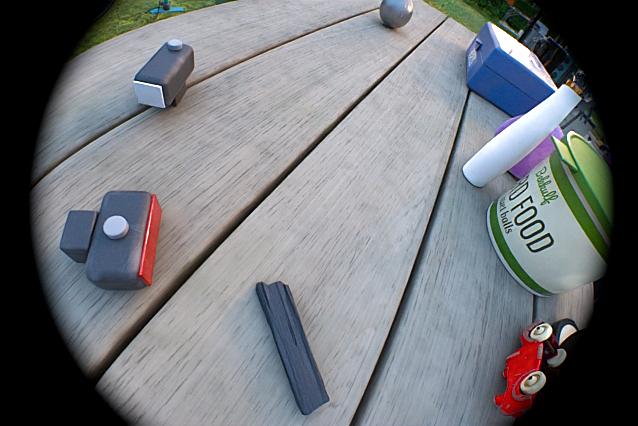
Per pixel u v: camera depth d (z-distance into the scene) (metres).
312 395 0.137
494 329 0.207
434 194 0.275
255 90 0.278
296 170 0.235
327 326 0.170
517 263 0.236
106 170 0.179
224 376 0.137
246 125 0.246
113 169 0.181
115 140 0.194
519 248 0.231
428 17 0.713
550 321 0.232
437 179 0.291
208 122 0.234
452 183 0.296
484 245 0.258
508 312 0.222
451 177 0.302
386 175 0.268
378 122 0.315
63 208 0.154
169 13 1.634
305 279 0.183
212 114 0.240
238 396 0.134
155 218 0.157
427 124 0.350
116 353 0.137
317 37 0.395
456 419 0.158
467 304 0.213
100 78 0.223
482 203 0.294
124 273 0.125
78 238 0.125
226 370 0.139
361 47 0.424
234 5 0.382
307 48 0.365
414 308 0.196
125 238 0.134
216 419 0.124
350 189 0.242
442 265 0.227
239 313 0.158
